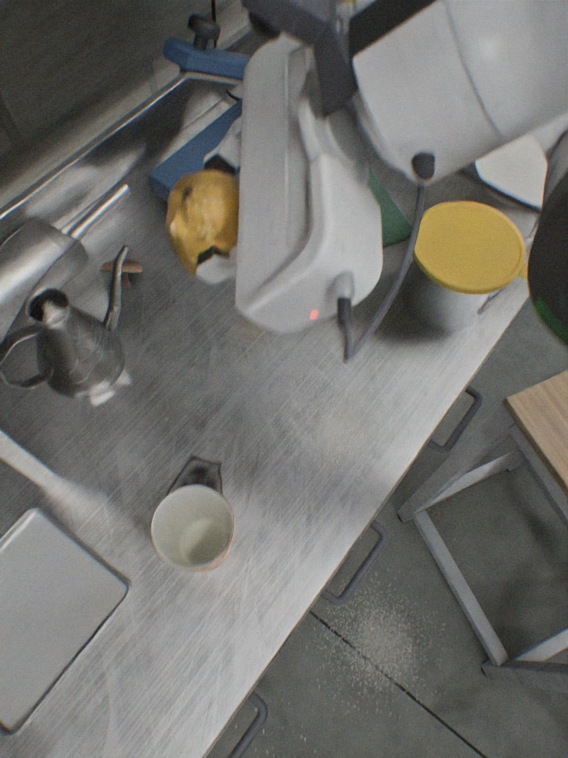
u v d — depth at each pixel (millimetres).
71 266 706
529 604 1429
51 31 633
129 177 835
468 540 1496
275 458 649
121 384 687
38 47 631
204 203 351
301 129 293
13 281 734
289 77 339
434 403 684
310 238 270
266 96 344
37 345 626
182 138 873
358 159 328
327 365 704
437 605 1423
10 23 591
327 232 265
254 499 628
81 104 725
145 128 808
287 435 662
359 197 296
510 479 1572
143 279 755
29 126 680
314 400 683
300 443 658
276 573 594
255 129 342
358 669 1356
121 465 642
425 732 1302
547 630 1403
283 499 629
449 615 1413
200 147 806
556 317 219
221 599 582
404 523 1512
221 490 631
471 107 244
